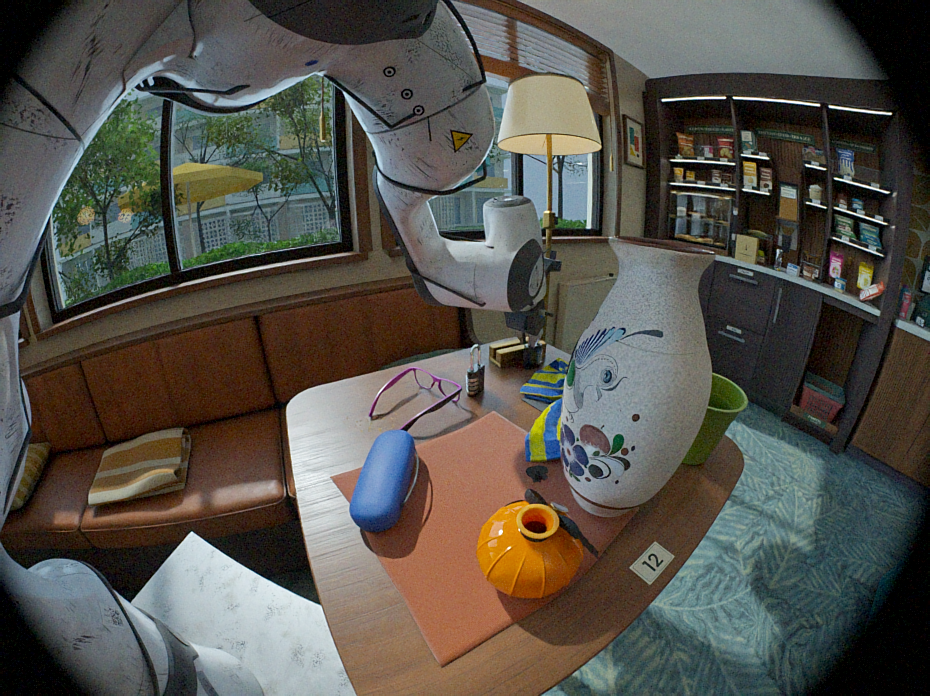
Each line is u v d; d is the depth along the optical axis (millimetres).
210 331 865
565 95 829
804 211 1051
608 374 232
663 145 1693
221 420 948
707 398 212
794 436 1106
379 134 211
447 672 164
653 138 1694
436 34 149
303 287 1114
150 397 772
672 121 1686
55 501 361
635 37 1133
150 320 842
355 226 1151
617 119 1572
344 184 1146
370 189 1112
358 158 1036
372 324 1136
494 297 400
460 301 435
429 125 196
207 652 137
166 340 791
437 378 570
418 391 594
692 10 648
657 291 211
